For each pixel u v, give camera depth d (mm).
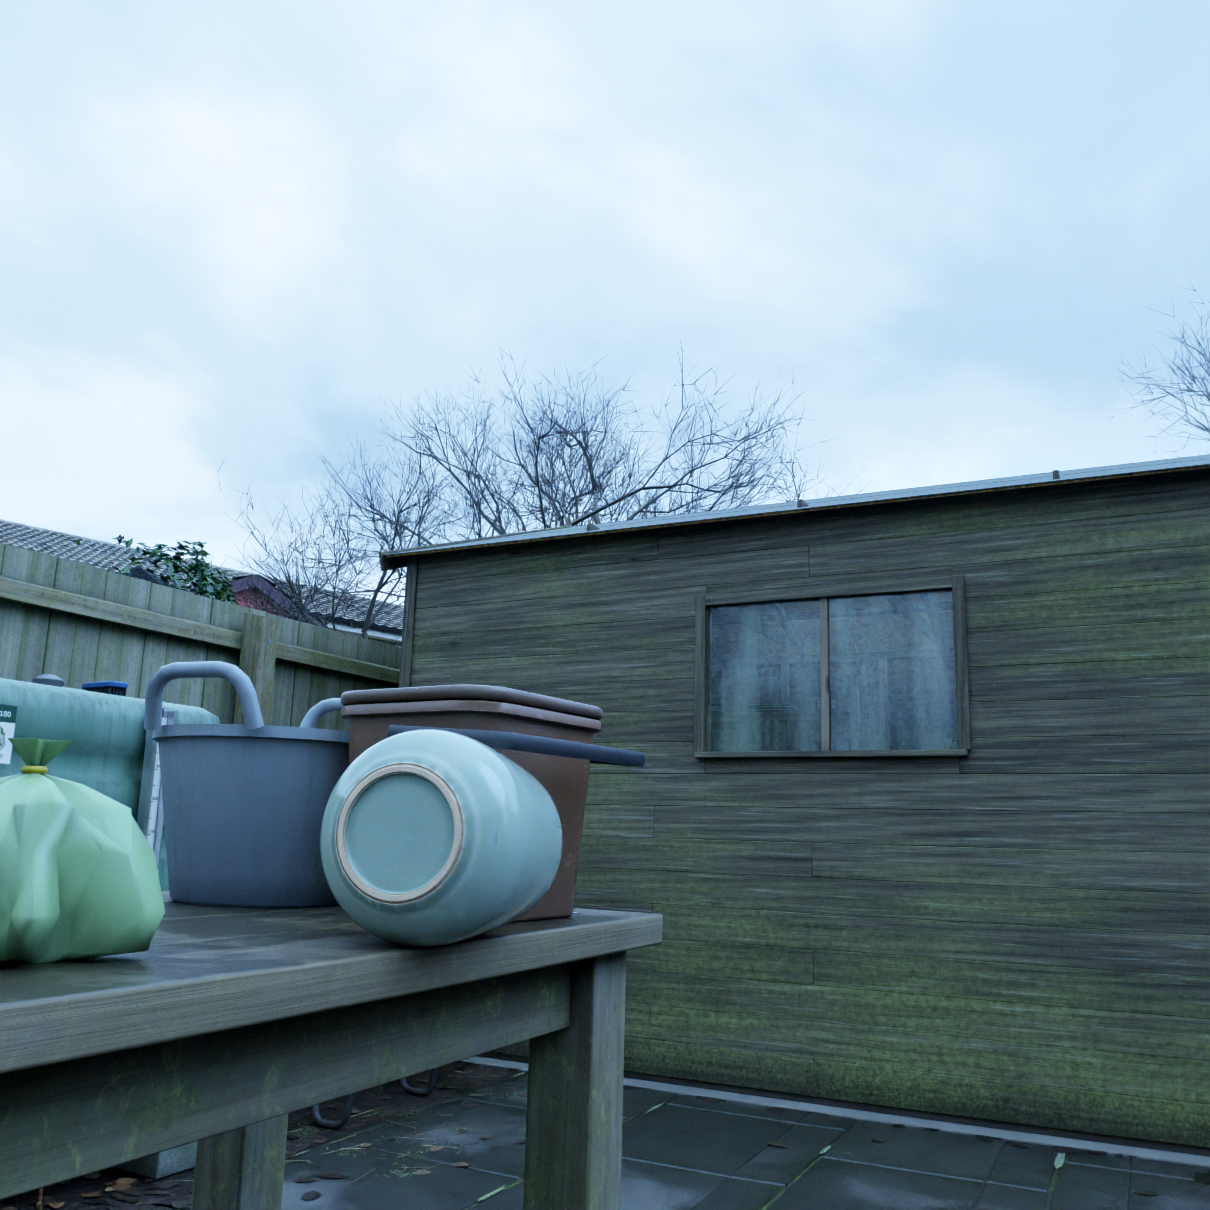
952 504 3682
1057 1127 3174
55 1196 2453
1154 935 3159
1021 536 3557
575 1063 985
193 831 1015
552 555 4382
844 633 6764
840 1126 3263
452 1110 3329
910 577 3700
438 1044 811
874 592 3735
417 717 936
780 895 3688
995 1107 3260
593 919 992
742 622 6041
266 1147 1167
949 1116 3326
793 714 6701
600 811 4060
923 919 3464
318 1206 2453
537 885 781
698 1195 2610
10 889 568
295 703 4648
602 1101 989
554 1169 974
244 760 1006
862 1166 2870
